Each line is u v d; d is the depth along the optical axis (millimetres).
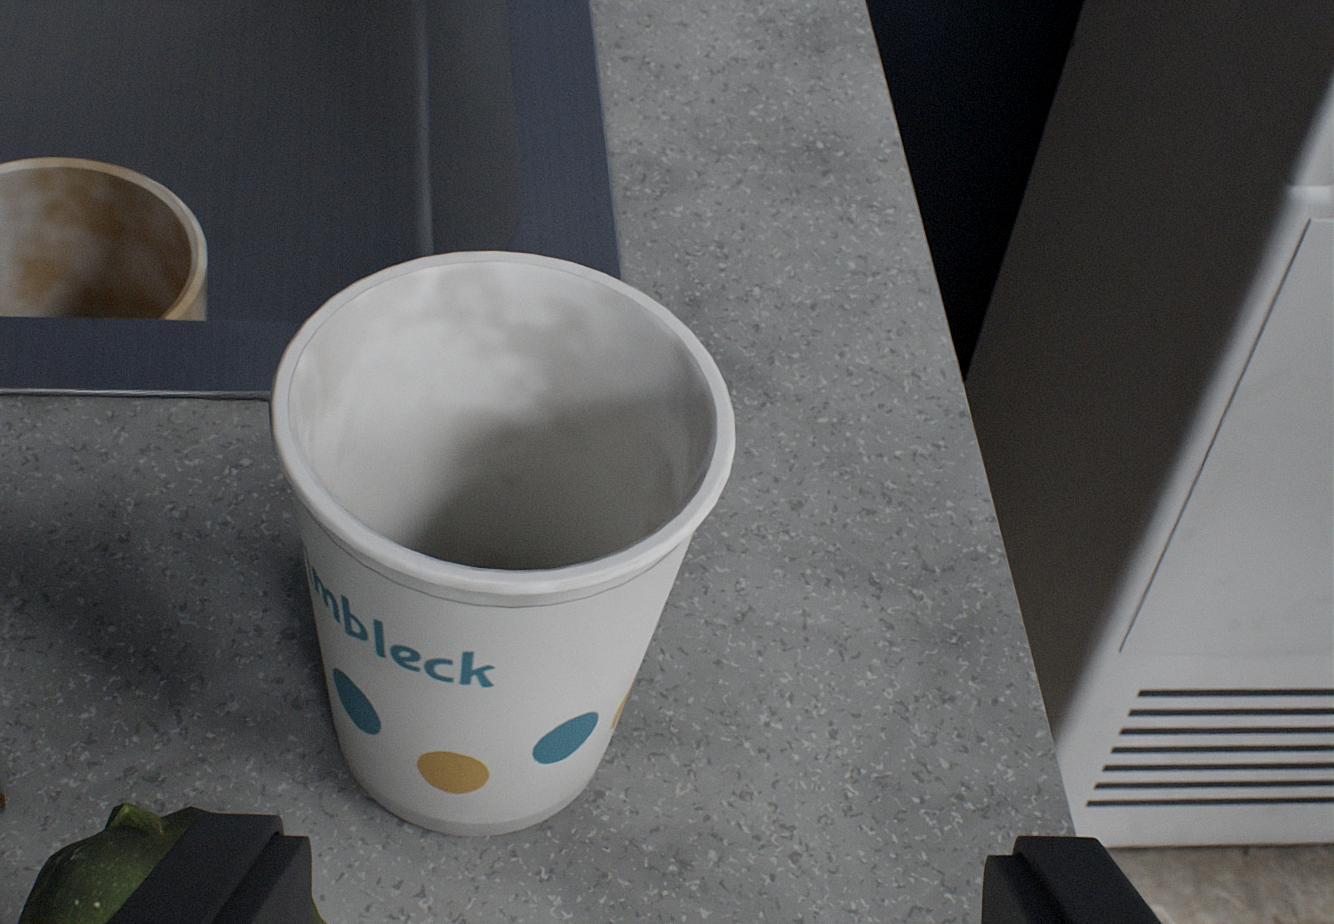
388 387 385
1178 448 1207
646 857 402
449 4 736
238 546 439
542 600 338
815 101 559
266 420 463
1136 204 1269
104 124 773
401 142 785
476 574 331
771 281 511
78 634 420
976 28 1455
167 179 757
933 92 1491
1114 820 1469
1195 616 1310
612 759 416
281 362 356
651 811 409
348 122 789
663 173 532
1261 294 1119
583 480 402
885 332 504
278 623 428
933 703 434
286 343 476
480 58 625
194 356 470
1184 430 1198
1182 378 1197
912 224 531
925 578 455
